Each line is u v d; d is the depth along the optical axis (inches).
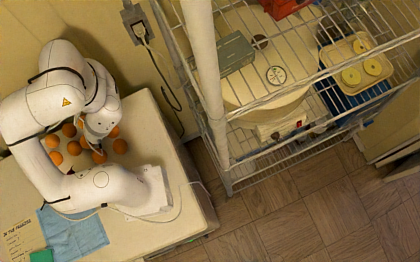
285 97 29.39
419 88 40.11
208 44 11.24
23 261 33.00
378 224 62.37
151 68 40.36
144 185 28.85
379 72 36.18
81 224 33.36
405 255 59.56
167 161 34.09
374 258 60.57
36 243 33.40
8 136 19.31
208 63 12.52
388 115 51.29
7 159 36.79
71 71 19.64
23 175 35.89
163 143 34.69
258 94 29.42
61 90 18.60
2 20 23.04
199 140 72.54
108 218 33.22
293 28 20.35
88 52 32.28
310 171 67.50
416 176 63.73
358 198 64.51
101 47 32.46
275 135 34.22
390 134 53.00
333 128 62.46
